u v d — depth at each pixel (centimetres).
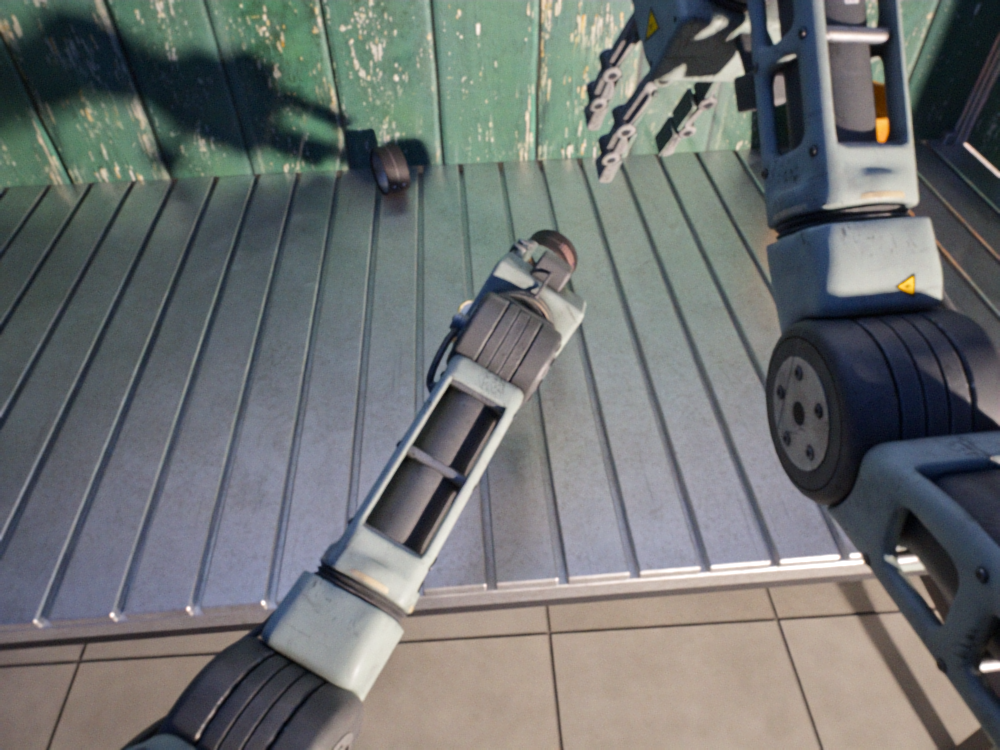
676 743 125.8
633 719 128.7
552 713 129.6
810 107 37.3
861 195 36.7
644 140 111.7
